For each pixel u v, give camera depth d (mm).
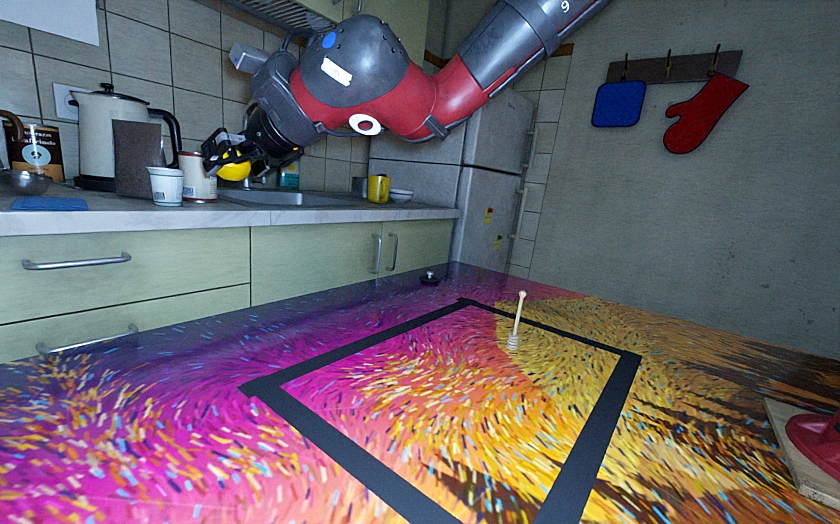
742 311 1416
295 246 911
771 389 596
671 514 332
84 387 414
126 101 811
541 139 1797
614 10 1542
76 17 822
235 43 450
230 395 428
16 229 505
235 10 1179
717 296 1457
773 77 1280
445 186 1531
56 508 275
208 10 1122
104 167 806
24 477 297
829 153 1223
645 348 706
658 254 1561
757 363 695
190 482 310
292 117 435
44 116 901
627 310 940
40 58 873
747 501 357
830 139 1218
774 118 1292
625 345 710
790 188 1291
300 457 349
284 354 534
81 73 935
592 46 1610
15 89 854
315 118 430
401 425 410
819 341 1297
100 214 573
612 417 470
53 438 339
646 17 1478
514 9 404
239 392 436
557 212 1798
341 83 383
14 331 546
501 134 1572
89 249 592
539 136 1801
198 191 797
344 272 1070
